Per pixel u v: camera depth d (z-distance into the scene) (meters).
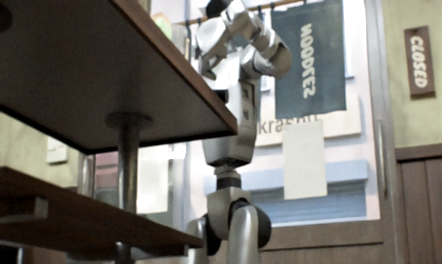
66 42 1.074
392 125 2.397
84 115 1.456
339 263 2.417
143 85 1.279
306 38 2.832
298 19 2.863
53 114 1.444
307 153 2.582
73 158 2.933
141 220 1.117
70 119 1.483
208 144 1.728
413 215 2.284
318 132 2.585
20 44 1.078
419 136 2.345
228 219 1.629
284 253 2.507
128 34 1.050
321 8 2.837
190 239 1.372
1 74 1.206
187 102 1.384
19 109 1.405
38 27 1.017
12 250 2.939
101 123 1.518
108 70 1.198
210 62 1.473
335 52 2.767
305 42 2.829
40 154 3.014
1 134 3.139
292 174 2.585
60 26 1.016
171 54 1.146
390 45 2.473
